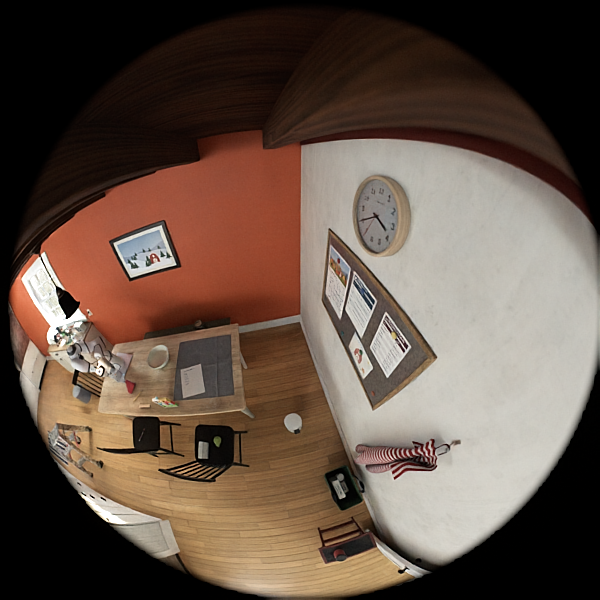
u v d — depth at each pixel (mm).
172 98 211
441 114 82
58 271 885
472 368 332
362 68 78
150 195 1080
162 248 1438
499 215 213
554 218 94
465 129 88
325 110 173
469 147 203
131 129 244
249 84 265
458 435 346
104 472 677
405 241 522
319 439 1612
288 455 1477
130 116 182
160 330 1997
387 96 85
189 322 2196
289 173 1381
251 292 2179
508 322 235
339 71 106
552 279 127
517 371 205
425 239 440
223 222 1517
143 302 1744
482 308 301
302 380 2122
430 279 455
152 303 1804
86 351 873
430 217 400
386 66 58
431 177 348
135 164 330
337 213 945
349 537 770
